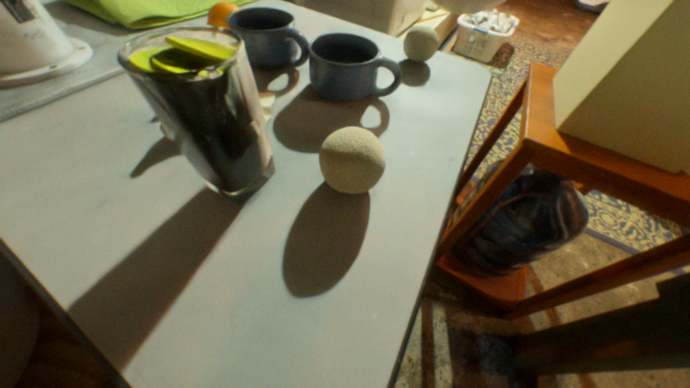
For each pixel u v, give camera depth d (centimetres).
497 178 50.8
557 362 60.1
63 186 23.1
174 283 18.7
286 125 32.1
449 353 76.1
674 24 30.1
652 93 34.9
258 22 43.5
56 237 20.0
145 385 14.9
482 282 83.3
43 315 28.7
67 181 23.5
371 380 16.1
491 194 54.2
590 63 42.8
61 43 33.7
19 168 23.9
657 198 38.9
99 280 18.3
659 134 37.3
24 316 25.0
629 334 46.6
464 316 83.4
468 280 83.3
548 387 72.9
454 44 247.0
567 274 97.1
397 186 27.1
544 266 98.4
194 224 21.9
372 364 16.6
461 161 30.8
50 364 26.1
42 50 31.7
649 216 120.8
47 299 17.3
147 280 18.6
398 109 37.1
